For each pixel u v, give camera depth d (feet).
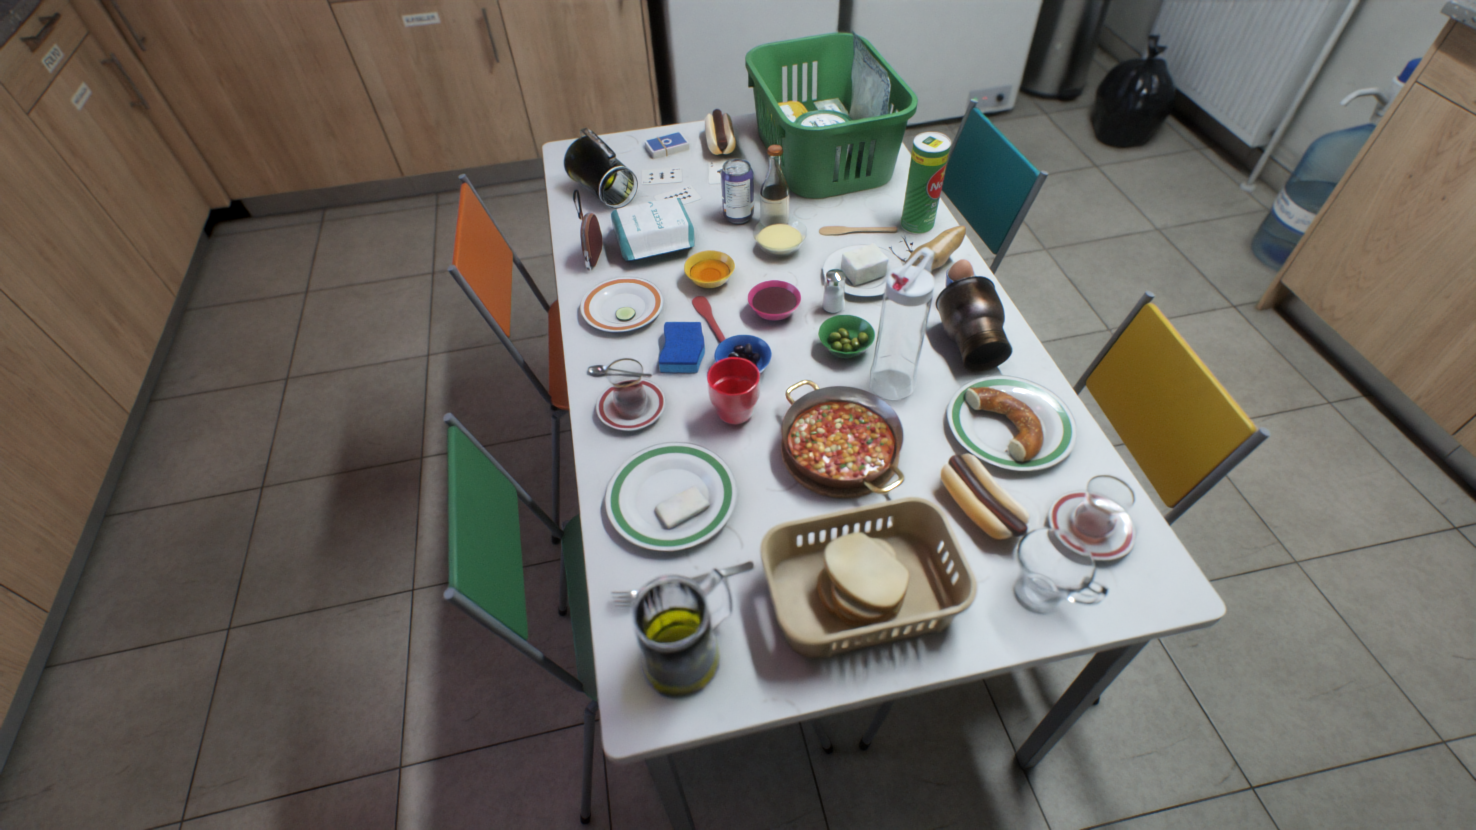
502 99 8.851
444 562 6.271
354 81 8.379
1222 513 6.335
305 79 8.266
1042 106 10.657
